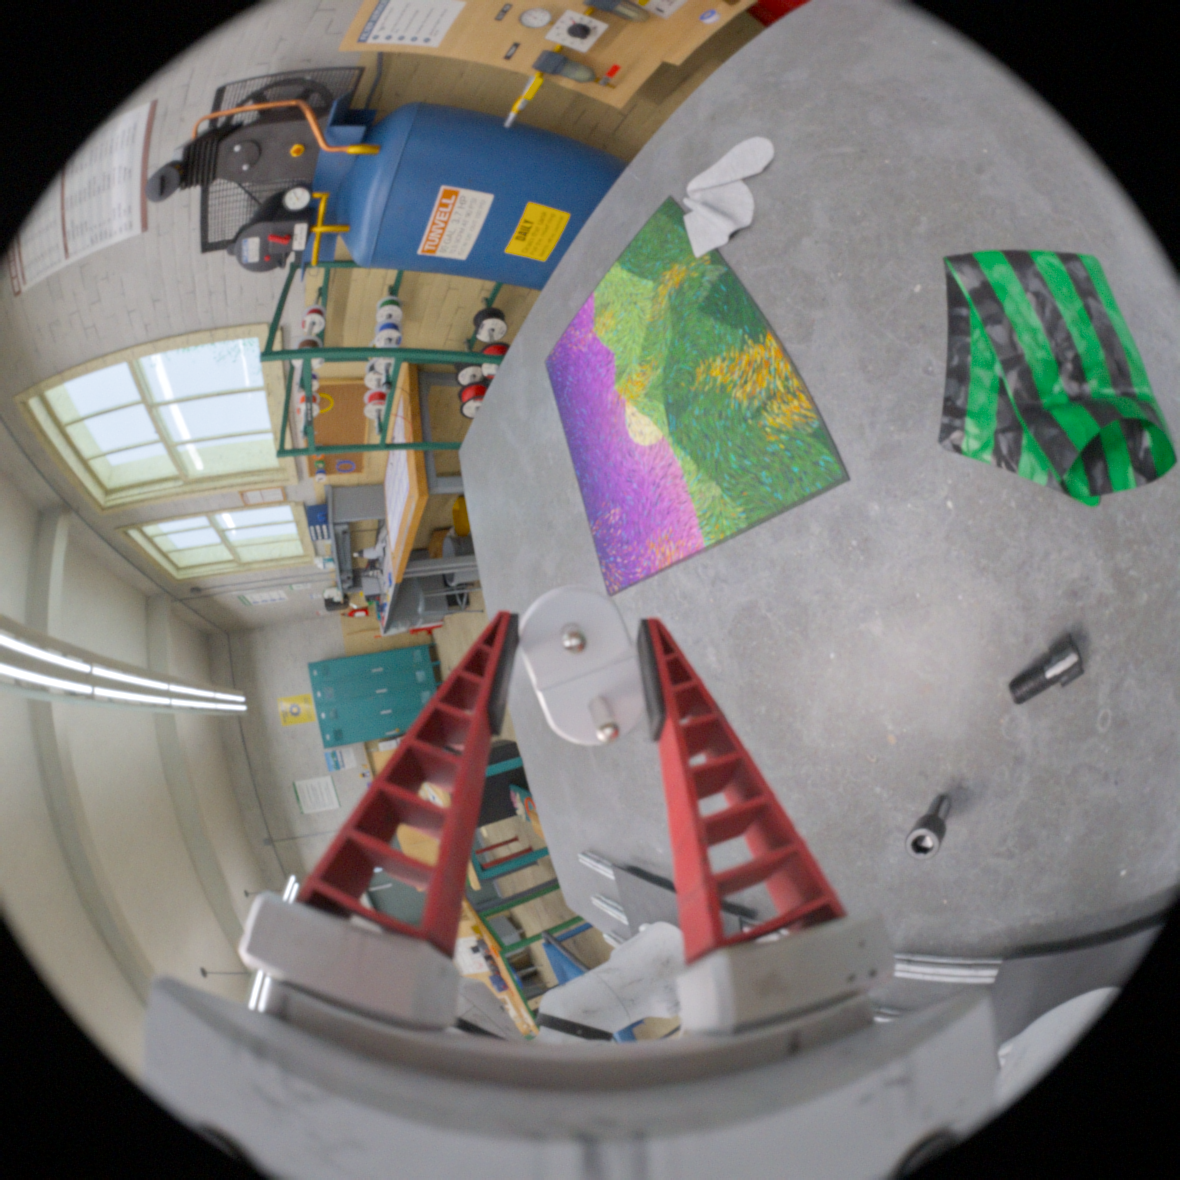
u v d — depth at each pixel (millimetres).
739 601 393
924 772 234
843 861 291
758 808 55
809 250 248
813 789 327
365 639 5791
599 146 813
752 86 187
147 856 1437
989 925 139
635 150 839
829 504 299
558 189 652
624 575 541
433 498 3099
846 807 295
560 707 98
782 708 358
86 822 753
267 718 4671
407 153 453
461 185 565
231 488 1938
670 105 643
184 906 1588
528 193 636
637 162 375
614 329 487
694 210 308
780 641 356
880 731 271
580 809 741
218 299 841
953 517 211
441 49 258
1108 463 92
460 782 56
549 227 730
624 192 413
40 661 603
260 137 262
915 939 202
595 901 708
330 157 410
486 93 534
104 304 444
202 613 3666
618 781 615
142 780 1844
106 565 1825
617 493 532
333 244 653
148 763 2047
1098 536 110
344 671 5119
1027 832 141
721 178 277
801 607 334
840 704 305
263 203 502
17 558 631
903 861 237
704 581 430
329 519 2345
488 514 951
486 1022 310
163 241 451
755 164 241
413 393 1611
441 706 70
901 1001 183
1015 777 162
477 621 3994
